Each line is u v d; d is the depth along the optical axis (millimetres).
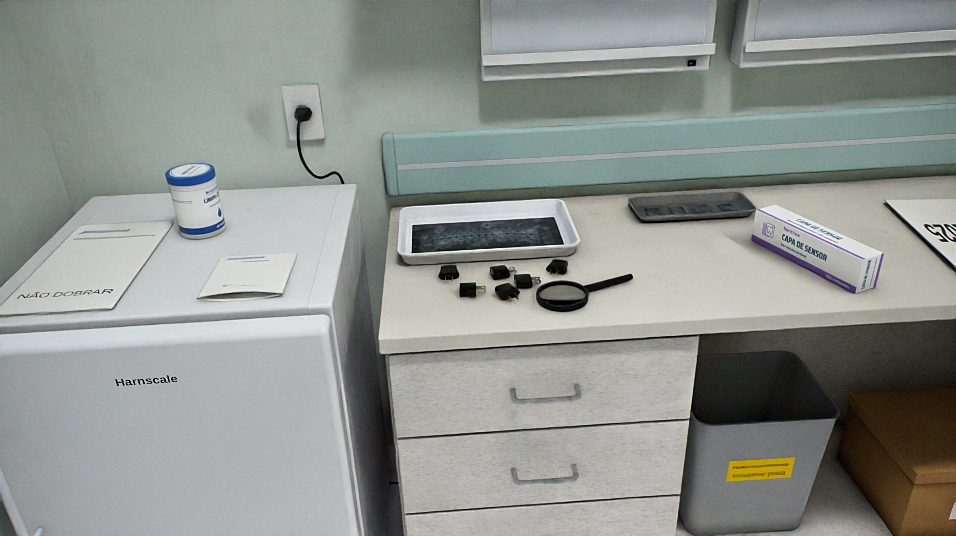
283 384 1158
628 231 1532
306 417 1191
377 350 1873
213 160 1617
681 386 1309
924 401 1816
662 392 1313
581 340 1236
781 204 1626
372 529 1546
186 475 1229
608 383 1296
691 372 1296
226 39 1503
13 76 1459
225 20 1486
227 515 1275
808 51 1526
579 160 1636
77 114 1553
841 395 2003
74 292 1221
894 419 1762
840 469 1905
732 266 1388
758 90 1625
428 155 1607
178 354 1120
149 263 1315
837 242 1315
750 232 1510
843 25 1505
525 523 1440
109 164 1606
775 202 1636
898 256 1402
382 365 1895
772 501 1680
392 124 1605
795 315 1240
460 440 1333
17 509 1187
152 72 1524
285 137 1603
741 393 1811
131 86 1534
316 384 1162
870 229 1505
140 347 1110
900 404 1808
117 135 1579
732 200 1644
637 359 1276
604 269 1392
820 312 1242
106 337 1116
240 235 1405
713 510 1683
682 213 1589
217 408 1171
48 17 1465
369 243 1733
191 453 1208
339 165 1640
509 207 1611
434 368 1257
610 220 1582
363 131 1608
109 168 1610
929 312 1254
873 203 1614
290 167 1635
